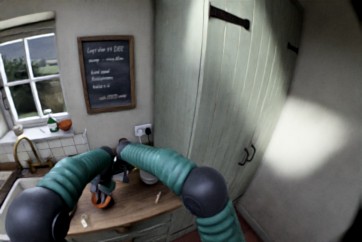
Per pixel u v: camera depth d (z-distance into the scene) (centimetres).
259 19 41.8
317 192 52.9
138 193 73.1
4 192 56.7
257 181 106.8
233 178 88.7
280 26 47.9
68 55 67.7
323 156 52.0
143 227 69.3
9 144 69.9
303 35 56.9
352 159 33.8
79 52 67.9
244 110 59.1
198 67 44.0
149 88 93.4
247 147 76.7
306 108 63.7
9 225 8.6
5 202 52.0
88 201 65.5
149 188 76.5
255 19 41.2
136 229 67.9
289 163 76.9
